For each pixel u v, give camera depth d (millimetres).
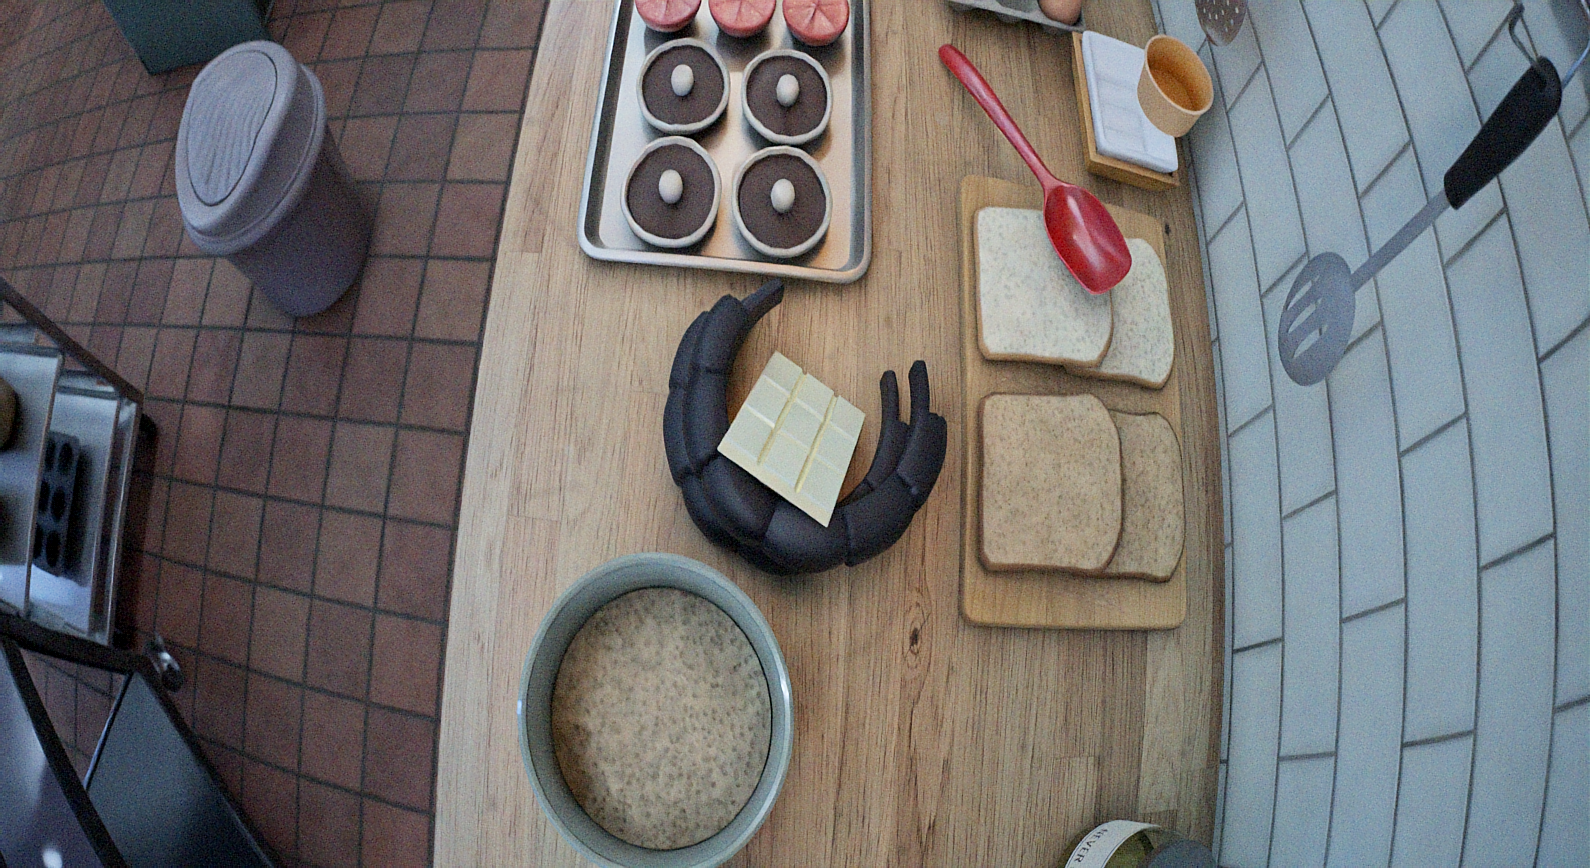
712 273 646
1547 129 182
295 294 1506
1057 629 587
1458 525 295
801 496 523
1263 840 467
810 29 669
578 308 639
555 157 669
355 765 1407
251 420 1559
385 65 1762
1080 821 553
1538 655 200
